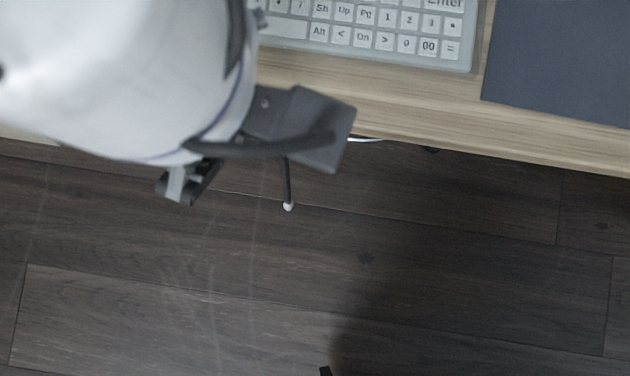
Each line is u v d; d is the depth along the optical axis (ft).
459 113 2.308
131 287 4.706
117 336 4.672
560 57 2.322
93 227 4.744
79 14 0.757
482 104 2.312
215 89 1.105
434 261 4.750
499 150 2.303
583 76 2.316
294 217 4.768
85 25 0.757
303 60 2.319
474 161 4.823
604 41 2.329
